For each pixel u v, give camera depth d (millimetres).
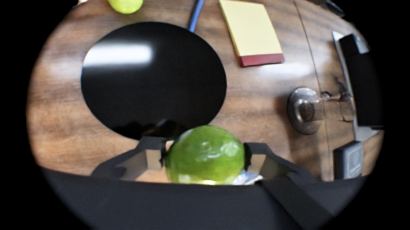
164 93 210
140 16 214
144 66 203
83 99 180
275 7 323
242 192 52
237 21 267
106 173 62
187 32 225
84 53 183
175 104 215
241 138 256
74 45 179
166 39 214
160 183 53
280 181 58
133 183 51
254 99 273
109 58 188
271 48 290
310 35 360
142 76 202
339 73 393
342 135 370
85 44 184
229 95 255
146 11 217
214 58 238
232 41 268
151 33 207
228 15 261
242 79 267
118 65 192
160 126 207
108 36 188
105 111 185
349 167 232
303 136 311
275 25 314
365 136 419
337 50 405
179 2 238
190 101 222
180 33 222
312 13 382
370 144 448
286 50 317
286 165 80
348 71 398
